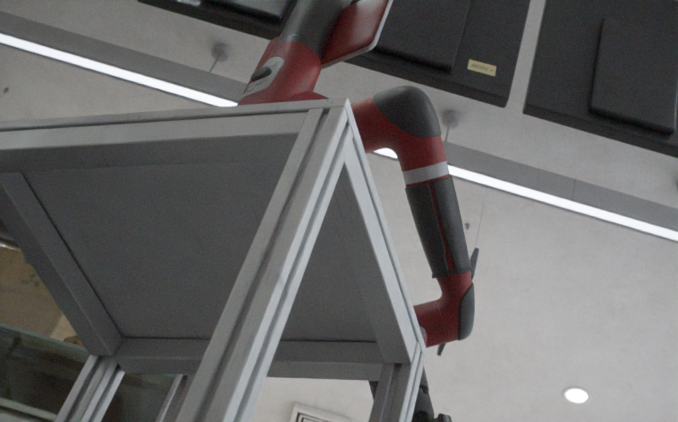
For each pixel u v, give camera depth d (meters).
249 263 0.858
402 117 1.798
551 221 3.781
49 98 3.964
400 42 2.425
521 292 4.099
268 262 0.855
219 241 1.200
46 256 1.240
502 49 2.494
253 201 1.136
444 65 2.404
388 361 1.224
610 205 3.207
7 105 4.049
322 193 0.945
